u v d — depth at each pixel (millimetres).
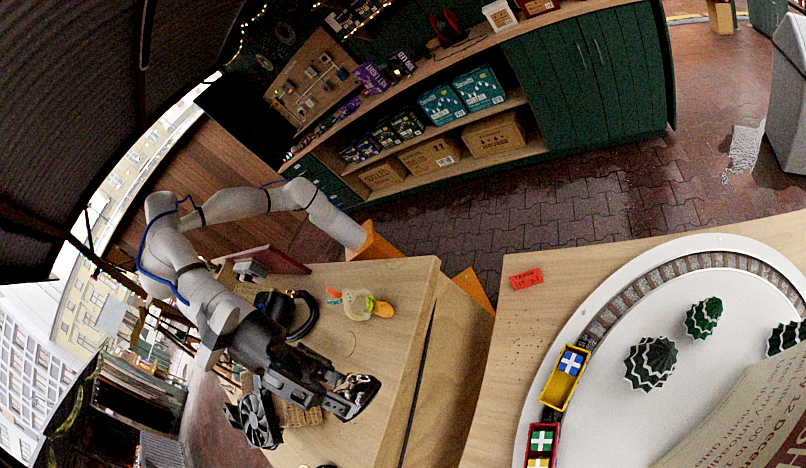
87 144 784
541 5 792
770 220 137
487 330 684
